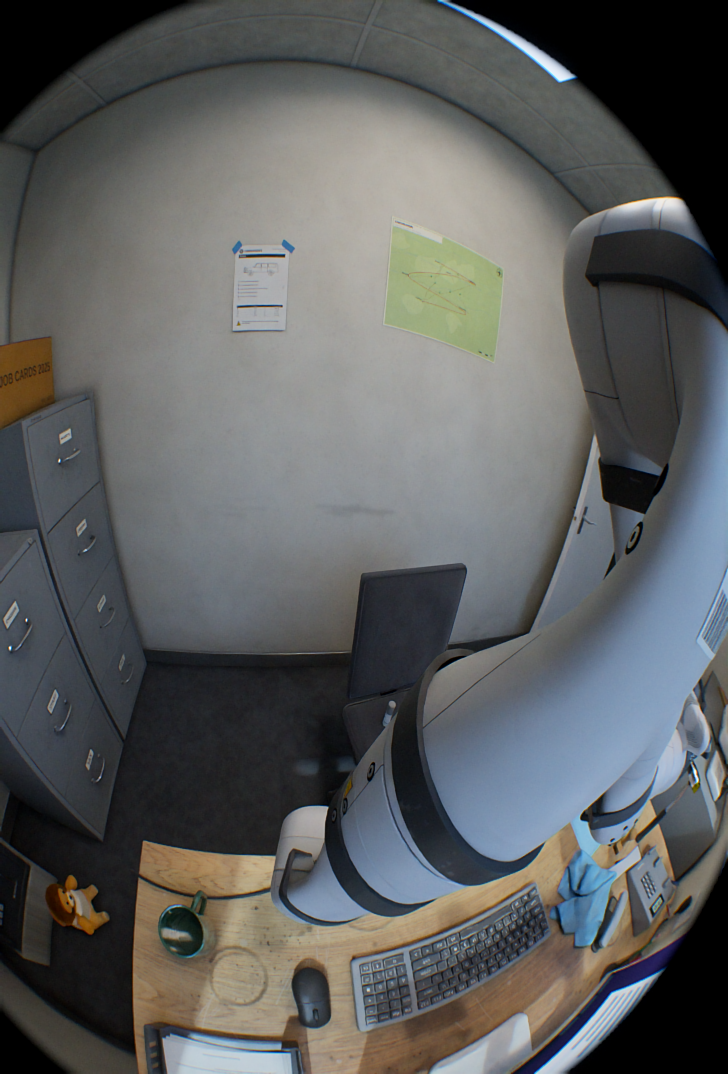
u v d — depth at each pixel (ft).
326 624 5.482
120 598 4.400
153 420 3.539
